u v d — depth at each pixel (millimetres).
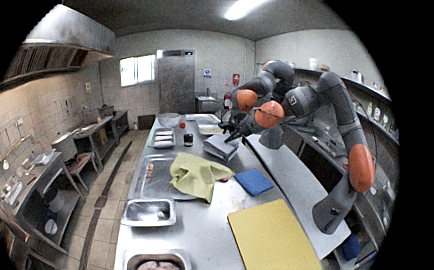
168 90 2254
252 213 415
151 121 3317
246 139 1224
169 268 257
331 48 471
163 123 1082
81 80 1632
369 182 128
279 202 443
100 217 1180
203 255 309
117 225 1141
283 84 608
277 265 238
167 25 1717
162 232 370
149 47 2160
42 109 833
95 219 1154
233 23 1481
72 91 1459
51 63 594
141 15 1094
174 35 2052
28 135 628
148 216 415
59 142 1019
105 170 1904
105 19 824
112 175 1813
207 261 293
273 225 361
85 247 824
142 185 540
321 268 159
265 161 878
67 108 1380
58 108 1197
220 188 540
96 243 903
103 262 756
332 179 1102
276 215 394
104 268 708
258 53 2299
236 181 574
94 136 2055
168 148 813
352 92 503
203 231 379
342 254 389
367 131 419
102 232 1029
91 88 2078
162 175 601
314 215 434
